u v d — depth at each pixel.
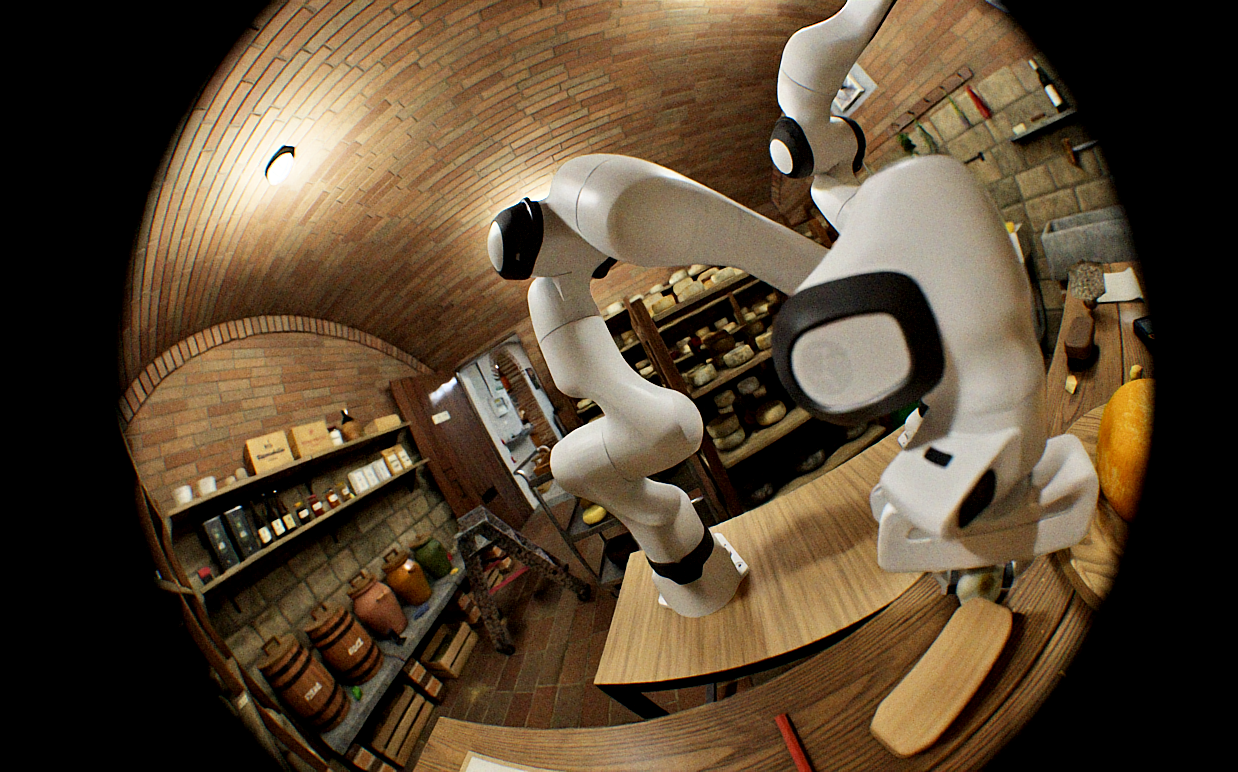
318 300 1.425
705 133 2.071
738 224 0.251
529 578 1.962
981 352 0.073
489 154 1.450
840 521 0.435
